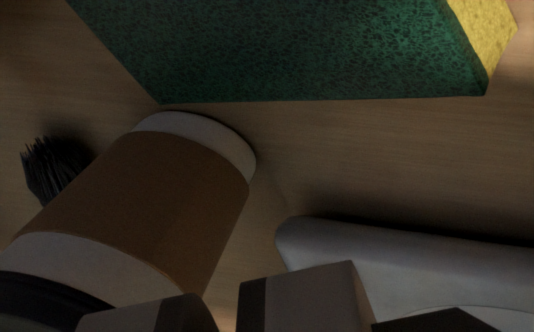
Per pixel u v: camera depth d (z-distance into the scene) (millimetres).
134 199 331
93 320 66
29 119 413
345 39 262
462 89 263
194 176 345
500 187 344
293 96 291
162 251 324
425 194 362
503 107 310
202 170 348
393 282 374
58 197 343
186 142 353
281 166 379
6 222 505
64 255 314
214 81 298
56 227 324
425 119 327
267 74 286
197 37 282
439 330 61
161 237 326
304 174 378
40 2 346
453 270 356
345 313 58
